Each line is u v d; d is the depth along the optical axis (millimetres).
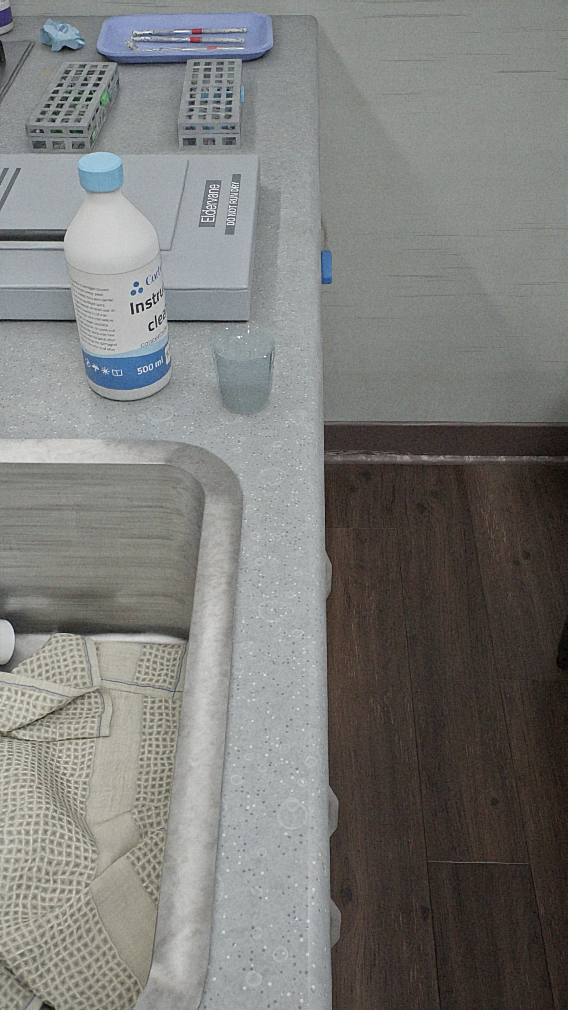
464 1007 1315
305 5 1512
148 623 867
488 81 1583
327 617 1807
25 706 781
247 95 1288
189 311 886
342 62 1568
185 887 508
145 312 762
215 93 1212
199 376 838
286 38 1443
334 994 1328
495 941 1377
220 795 546
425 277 1829
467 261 1804
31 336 884
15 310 890
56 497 776
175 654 851
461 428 2061
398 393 2015
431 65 1568
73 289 756
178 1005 466
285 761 564
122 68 1363
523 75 1576
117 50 1406
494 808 1524
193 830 531
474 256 1797
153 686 833
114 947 673
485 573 1882
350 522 1987
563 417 2047
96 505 780
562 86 1586
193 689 598
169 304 882
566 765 1578
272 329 889
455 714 1650
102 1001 648
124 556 815
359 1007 1316
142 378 798
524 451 2100
